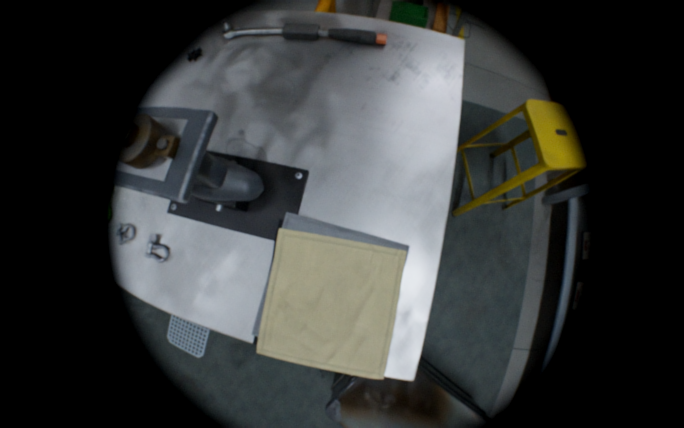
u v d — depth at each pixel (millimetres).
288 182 382
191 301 365
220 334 1163
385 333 355
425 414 789
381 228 383
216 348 1151
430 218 385
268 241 380
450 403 795
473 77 1395
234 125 412
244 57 437
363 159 401
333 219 385
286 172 385
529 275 1206
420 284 370
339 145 405
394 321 358
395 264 371
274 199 378
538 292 1191
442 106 417
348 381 870
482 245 1233
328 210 388
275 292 365
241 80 427
